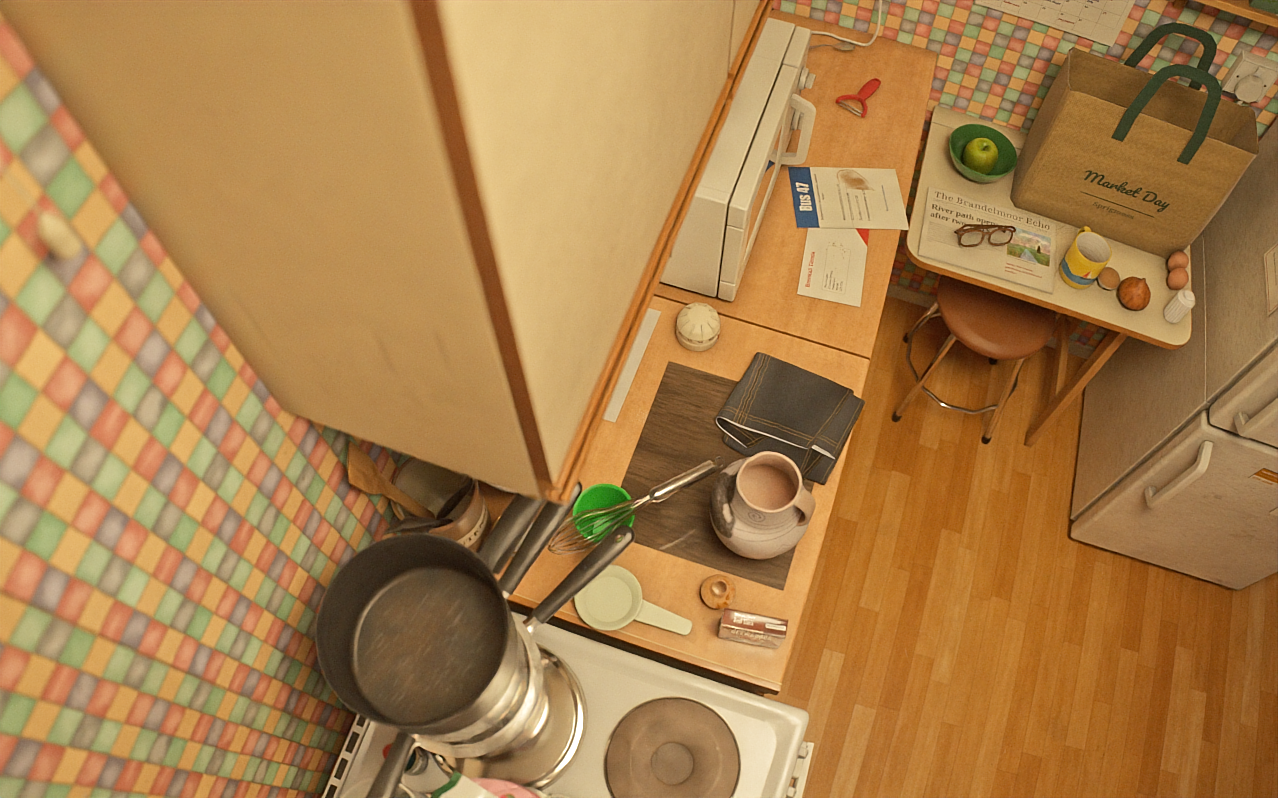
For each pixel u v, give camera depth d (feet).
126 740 2.391
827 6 5.827
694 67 2.666
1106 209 5.412
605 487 3.964
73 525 1.979
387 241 1.641
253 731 3.216
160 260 2.047
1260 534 5.914
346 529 3.608
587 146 1.868
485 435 2.367
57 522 1.918
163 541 2.377
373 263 1.737
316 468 3.204
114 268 1.893
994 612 6.955
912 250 5.604
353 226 1.634
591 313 2.362
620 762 3.721
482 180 1.388
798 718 3.814
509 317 1.753
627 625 4.020
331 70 1.246
